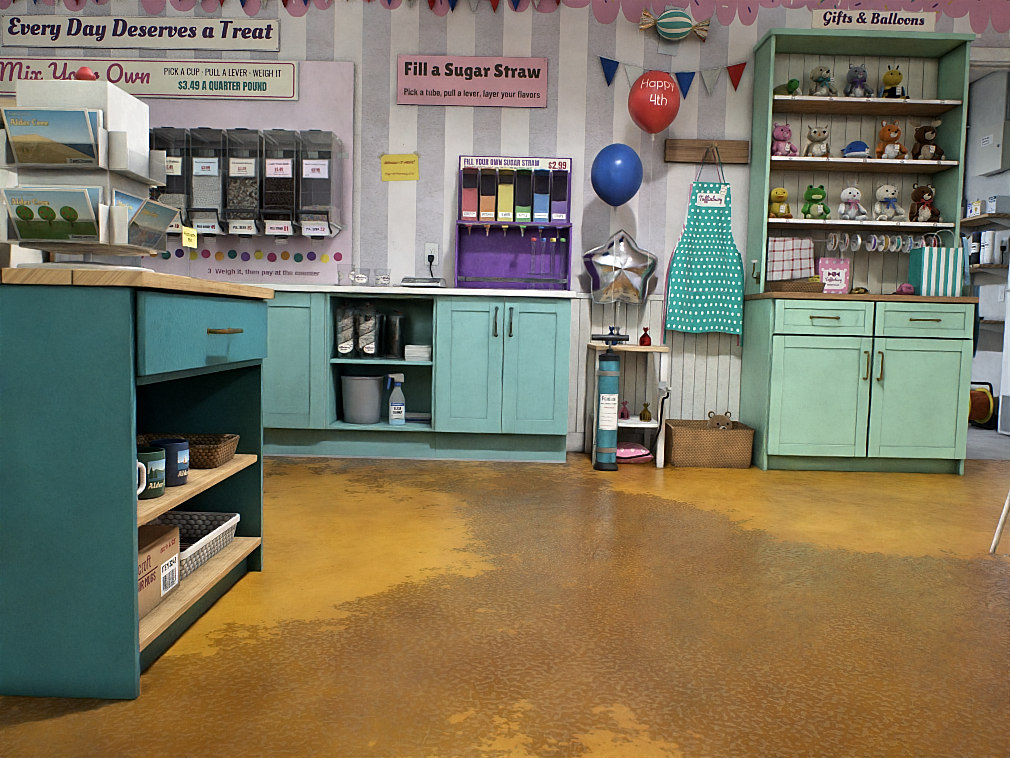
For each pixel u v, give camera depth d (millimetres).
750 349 4234
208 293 1753
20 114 1402
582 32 4274
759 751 1341
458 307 3954
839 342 3907
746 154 4291
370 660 1665
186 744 1320
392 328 4364
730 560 2440
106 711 1421
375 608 1966
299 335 3975
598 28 4273
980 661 1726
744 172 4328
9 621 1457
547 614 1953
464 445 4072
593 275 4237
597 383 3974
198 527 2186
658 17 4172
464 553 2450
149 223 1547
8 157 1434
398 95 4295
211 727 1377
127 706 1442
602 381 3864
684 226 4284
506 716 1442
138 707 1439
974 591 2195
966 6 4257
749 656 1730
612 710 1474
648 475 3790
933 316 3903
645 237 4356
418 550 2470
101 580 1450
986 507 3258
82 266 1452
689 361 4400
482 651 1725
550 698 1516
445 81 4288
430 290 3916
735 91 4275
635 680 1601
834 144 4292
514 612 1962
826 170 4280
